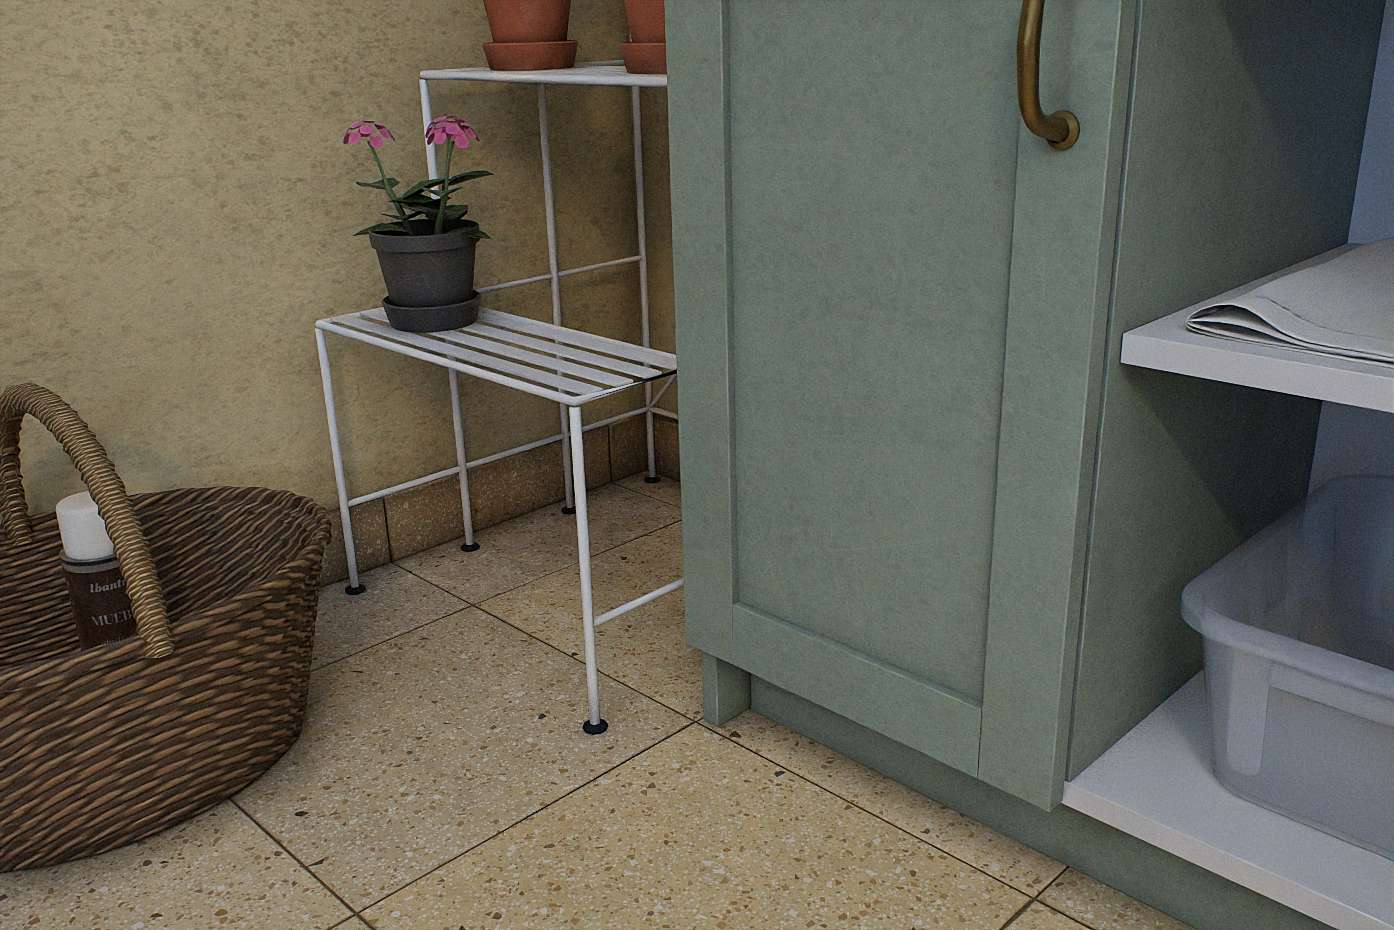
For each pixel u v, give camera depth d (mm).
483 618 1263
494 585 1335
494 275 1420
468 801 969
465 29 1319
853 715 907
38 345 1089
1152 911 833
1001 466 755
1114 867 850
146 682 876
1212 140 737
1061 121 656
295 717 1042
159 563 1119
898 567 848
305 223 1241
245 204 1193
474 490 1457
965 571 807
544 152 1372
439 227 1158
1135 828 781
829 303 829
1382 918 683
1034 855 891
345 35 1225
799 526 906
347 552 1311
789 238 839
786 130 815
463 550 1422
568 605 1285
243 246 1201
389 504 1376
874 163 772
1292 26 782
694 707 1091
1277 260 856
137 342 1150
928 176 747
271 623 957
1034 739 794
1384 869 721
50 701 838
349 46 1231
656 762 1013
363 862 903
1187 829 760
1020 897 850
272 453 1273
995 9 686
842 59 768
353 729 1072
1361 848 739
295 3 1182
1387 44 896
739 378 909
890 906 844
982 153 716
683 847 910
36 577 1068
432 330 1166
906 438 813
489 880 881
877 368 814
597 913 846
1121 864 845
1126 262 694
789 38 793
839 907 845
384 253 1147
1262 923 779
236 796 983
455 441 1435
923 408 796
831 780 984
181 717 908
